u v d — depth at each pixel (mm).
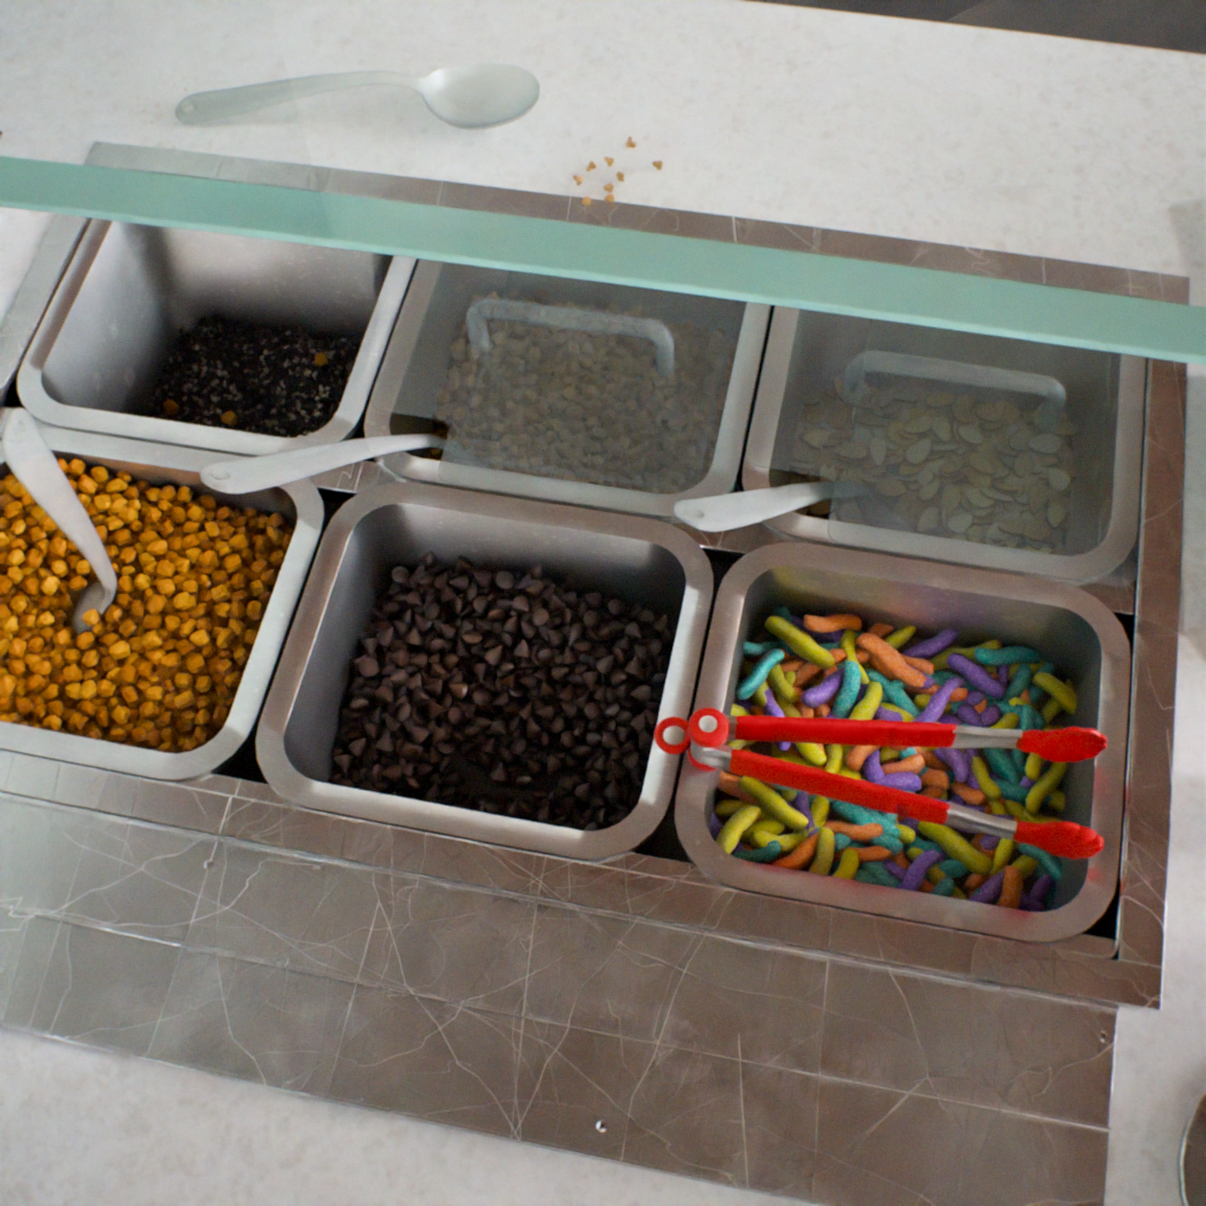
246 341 870
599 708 693
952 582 669
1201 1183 541
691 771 633
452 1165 561
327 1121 571
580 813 693
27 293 773
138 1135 572
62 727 677
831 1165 554
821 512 775
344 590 698
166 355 870
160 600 691
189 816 632
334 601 688
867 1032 576
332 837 624
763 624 708
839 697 675
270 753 646
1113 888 600
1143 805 613
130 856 625
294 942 604
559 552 708
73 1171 566
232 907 612
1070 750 620
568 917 604
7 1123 576
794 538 686
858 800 609
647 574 707
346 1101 571
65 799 638
